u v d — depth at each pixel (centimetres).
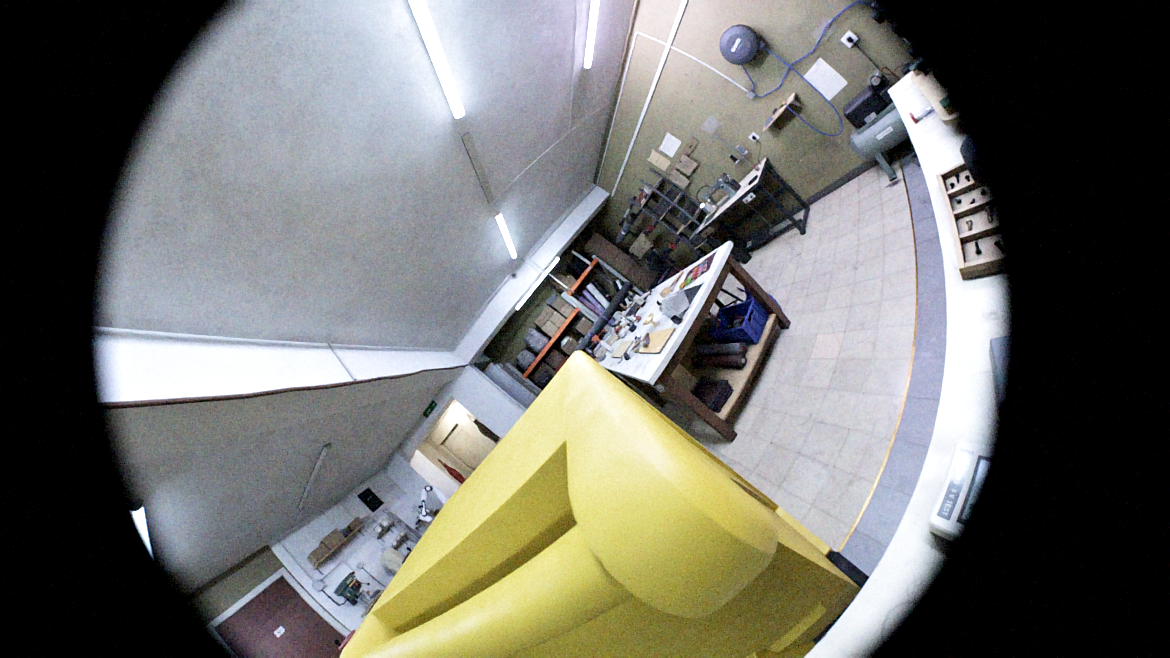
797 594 17.9
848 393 63.1
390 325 194.9
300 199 66.7
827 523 40.8
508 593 11.9
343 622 91.2
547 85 137.8
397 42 50.6
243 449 65.3
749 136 153.5
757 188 165.3
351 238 107.1
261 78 24.5
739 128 154.8
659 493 9.1
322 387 98.6
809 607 17.0
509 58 96.1
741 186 189.6
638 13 110.1
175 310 31.8
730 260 132.4
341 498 222.7
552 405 40.3
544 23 86.0
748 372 124.3
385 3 34.1
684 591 6.5
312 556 120.8
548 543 21.5
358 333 159.8
